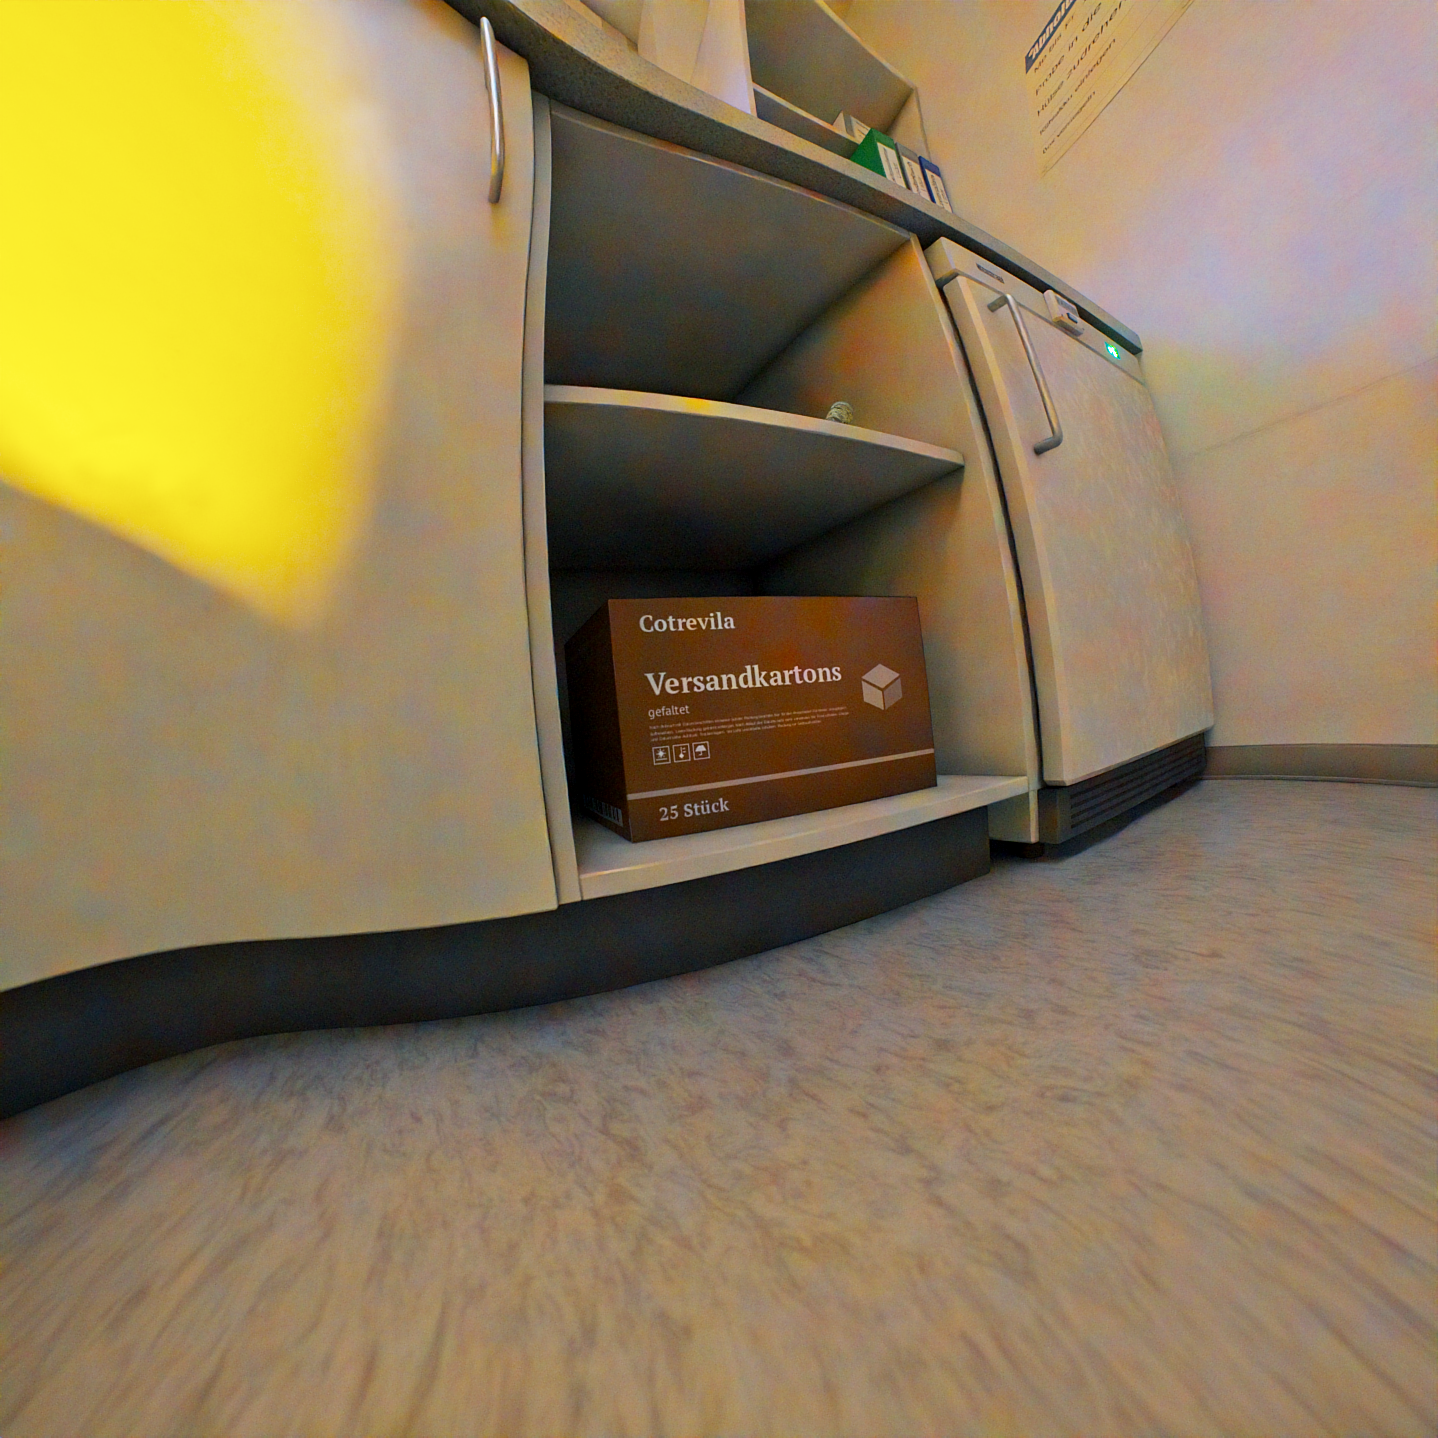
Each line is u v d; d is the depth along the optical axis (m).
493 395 0.378
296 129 0.320
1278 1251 0.157
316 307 0.319
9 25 0.275
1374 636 0.652
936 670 0.731
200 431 0.286
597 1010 0.427
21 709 0.244
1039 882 0.588
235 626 0.297
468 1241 0.180
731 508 0.756
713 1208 0.200
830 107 1.247
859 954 0.491
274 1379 0.152
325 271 0.322
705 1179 0.221
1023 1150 0.201
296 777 0.311
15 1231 0.220
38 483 0.253
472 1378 0.142
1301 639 0.719
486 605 0.371
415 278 0.351
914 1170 0.206
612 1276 0.164
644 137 0.469
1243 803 0.670
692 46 1.223
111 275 0.273
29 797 0.243
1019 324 0.595
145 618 0.269
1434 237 0.624
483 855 0.359
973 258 0.647
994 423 0.633
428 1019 0.397
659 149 0.478
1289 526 0.719
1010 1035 0.307
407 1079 0.305
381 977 0.386
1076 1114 0.215
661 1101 0.296
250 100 0.311
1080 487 0.666
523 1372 0.141
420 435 0.355
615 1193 0.212
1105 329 0.826
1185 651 0.790
